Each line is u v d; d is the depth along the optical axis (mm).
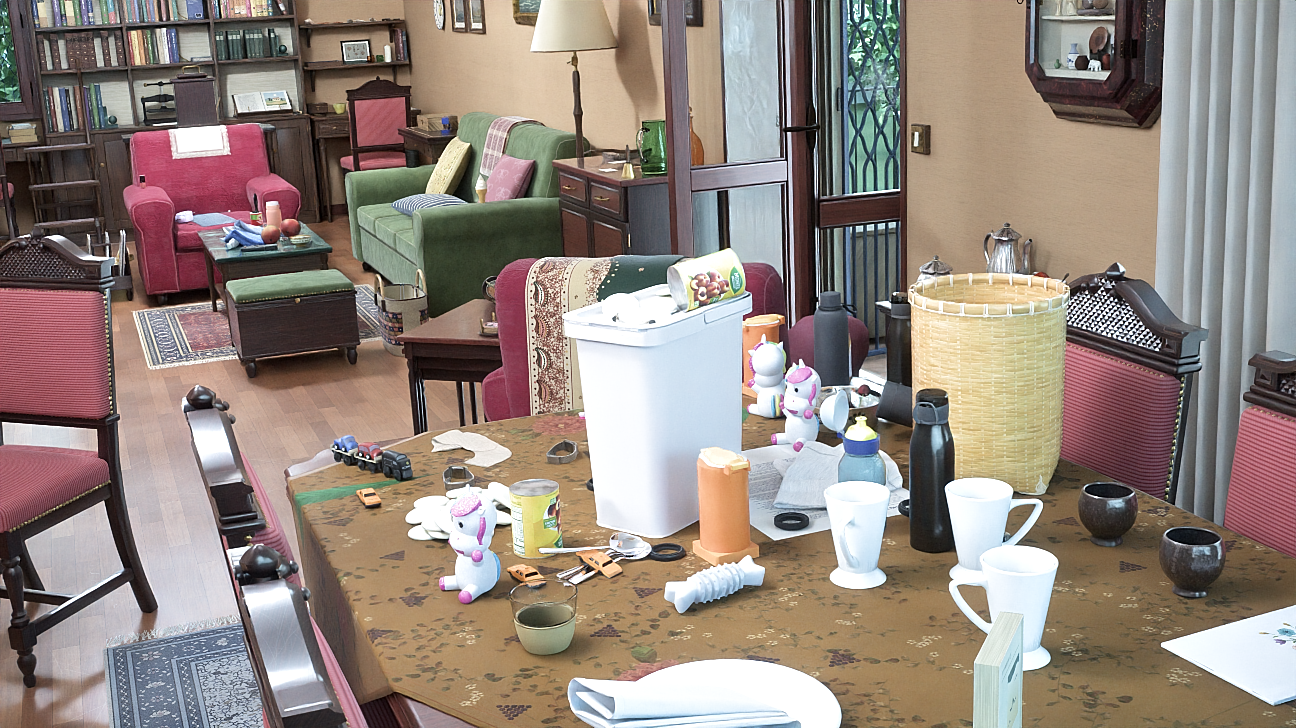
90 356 3821
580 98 7002
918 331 2419
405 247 7577
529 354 3940
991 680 1402
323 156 10853
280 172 10806
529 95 8519
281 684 1390
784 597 2055
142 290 8711
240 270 7082
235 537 2016
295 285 6560
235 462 2060
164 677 3669
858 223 4870
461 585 2111
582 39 6756
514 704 1786
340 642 2267
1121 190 3817
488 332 4582
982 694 1409
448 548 2296
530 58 8407
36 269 3899
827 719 1667
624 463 2291
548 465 2671
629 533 2322
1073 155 3980
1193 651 1824
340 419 5854
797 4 4588
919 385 2441
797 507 2391
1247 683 1737
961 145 4472
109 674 3701
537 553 2235
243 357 6506
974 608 1991
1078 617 1948
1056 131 4035
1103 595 2012
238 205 8857
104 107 10402
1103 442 2667
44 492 3651
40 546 4623
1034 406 2367
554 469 2648
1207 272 3392
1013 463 2381
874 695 1765
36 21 10104
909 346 2819
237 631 3917
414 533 2349
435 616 2048
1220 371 3396
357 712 1525
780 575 2131
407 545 2317
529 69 8452
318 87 11119
